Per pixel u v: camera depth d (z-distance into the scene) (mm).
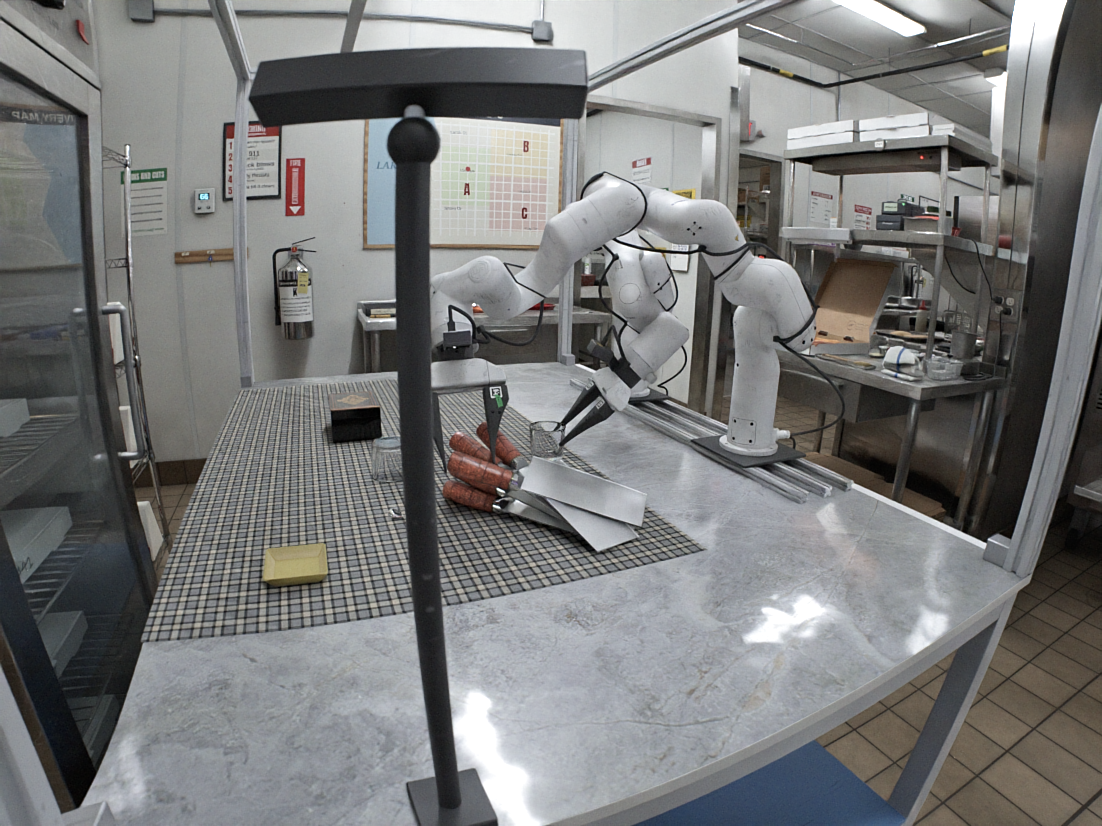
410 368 291
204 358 2719
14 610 531
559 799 407
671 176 4159
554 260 976
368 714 489
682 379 4289
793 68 4468
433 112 267
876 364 1985
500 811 392
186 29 2237
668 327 1103
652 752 459
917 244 2163
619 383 1112
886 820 832
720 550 827
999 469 1997
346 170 2773
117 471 963
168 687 472
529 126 3067
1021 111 1647
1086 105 1715
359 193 2831
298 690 507
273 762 411
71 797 583
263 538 803
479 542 838
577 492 903
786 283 985
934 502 2113
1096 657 1488
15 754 240
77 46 740
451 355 914
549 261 992
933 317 1785
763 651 595
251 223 2653
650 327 1124
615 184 931
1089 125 1756
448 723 358
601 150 5125
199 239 2564
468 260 3149
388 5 2601
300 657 558
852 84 4767
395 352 3121
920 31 3301
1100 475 1781
